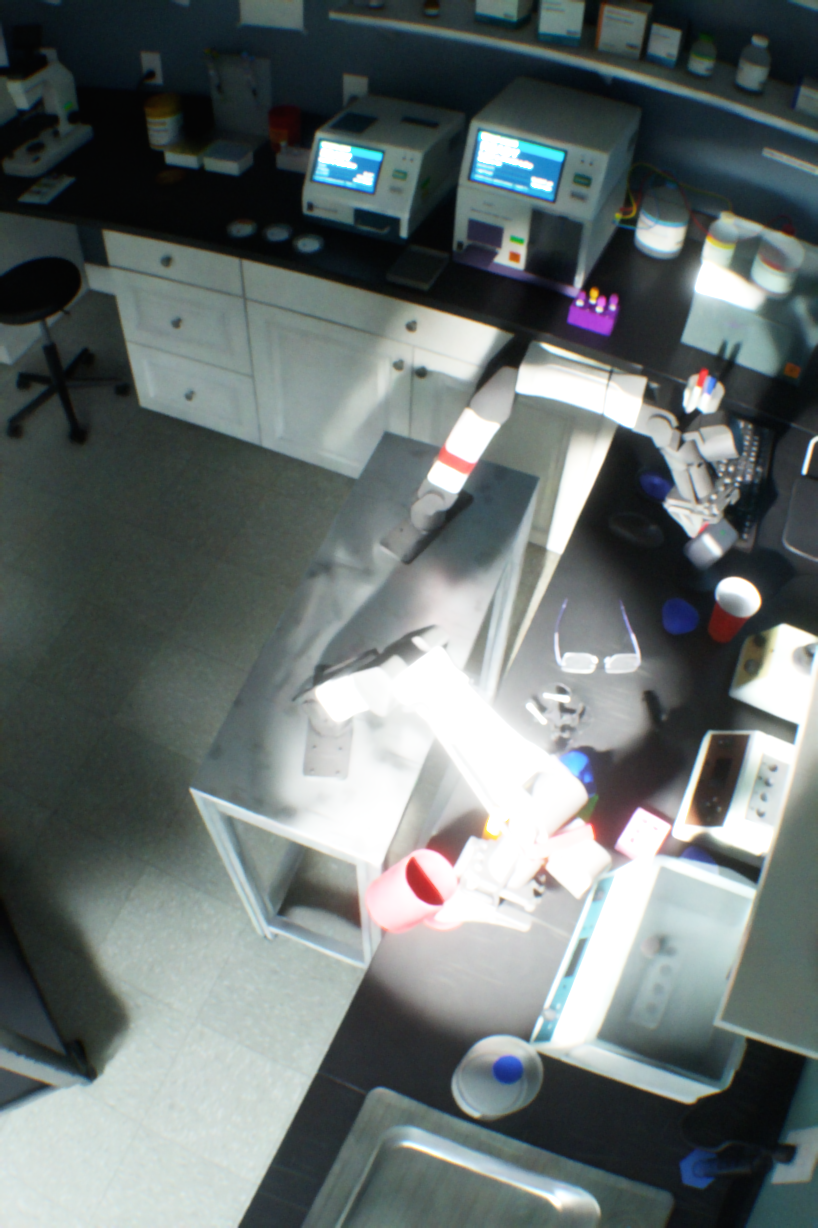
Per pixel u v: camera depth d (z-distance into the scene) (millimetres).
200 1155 1908
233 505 2924
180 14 2323
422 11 1949
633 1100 1226
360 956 2070
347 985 2163
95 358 3289
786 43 1782
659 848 1442
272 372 2614
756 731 1462
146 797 2393
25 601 2699
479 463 1816
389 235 2213
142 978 2134
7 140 2624
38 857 2279
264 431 2839
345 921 2249
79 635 2645
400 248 2243
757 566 1751
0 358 3259
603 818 1467
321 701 1356
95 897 2236
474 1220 1280
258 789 1439
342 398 2582
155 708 2534
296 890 2285
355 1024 1277
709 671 1620
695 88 1775
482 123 1900
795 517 1810
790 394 2031
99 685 2562
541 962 1339
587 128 1913
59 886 2243
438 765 2487
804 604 1709
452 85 2269
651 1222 1121
